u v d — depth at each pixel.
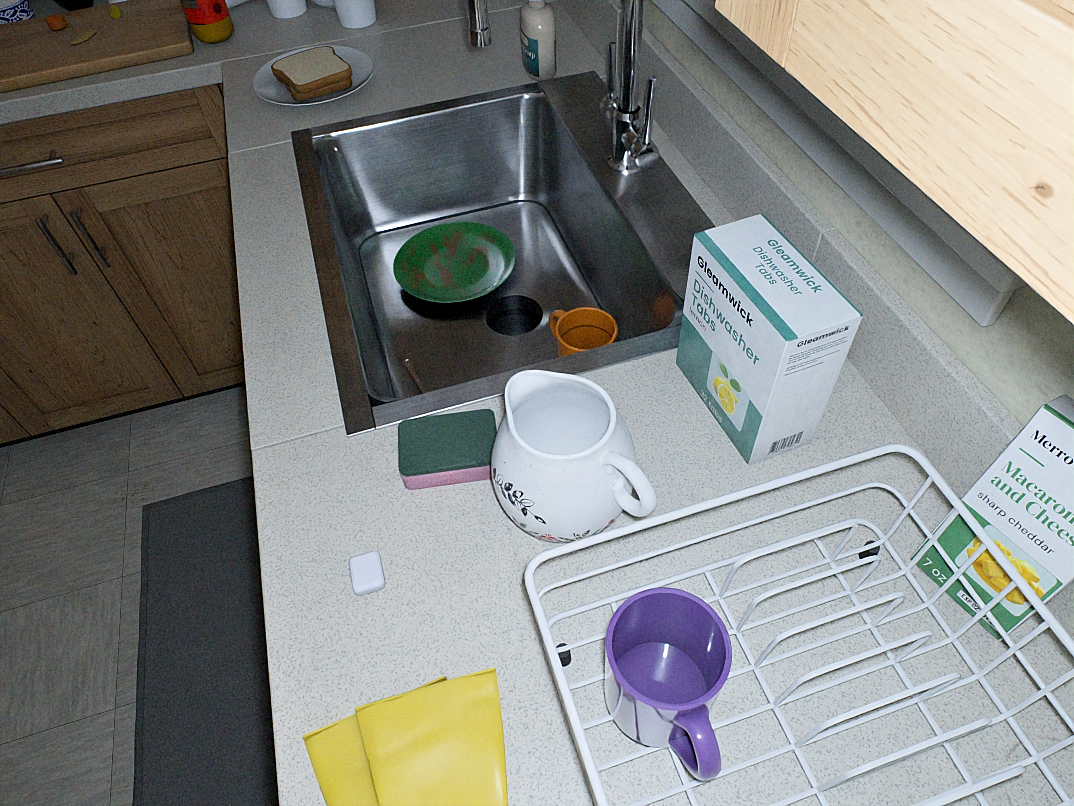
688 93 0.979
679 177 1.015
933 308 0.671
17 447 1.934
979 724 0.461
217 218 1.561
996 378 0.621
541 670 0.593
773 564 0.642
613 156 1.018
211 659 1.536
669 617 0.534
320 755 0.555
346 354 0.822
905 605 0.613
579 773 0.543
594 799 0.511
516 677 0.590
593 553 0.657
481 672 0.577
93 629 1.601
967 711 0.558
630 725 0.509
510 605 0.629
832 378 0.643
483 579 0.646
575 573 0.645
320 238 0.958
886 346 0.719
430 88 1.205
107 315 1.643
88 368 1.739
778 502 0.681
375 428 0.756
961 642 0.592
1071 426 0.501
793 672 0.583
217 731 1.443
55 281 1.553
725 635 0.483
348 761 0.552
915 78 0.216
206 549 1.703
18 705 1.503
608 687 0.510
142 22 1.368
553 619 0.594
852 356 0.778
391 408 0.769
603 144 1.069
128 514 1.786
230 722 1.453
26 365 1.681
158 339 1.731
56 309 1.601
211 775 1.392
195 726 1.451
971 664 0.557
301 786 0.546
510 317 1.228
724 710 0.567
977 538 0.574
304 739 0.563
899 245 0.672
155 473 1.860
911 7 0.211
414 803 0.522
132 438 1.936
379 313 1.134
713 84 0.949
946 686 0.548
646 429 0.742
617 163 1.019
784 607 0.617
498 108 1.172
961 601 0.597
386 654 0.607
